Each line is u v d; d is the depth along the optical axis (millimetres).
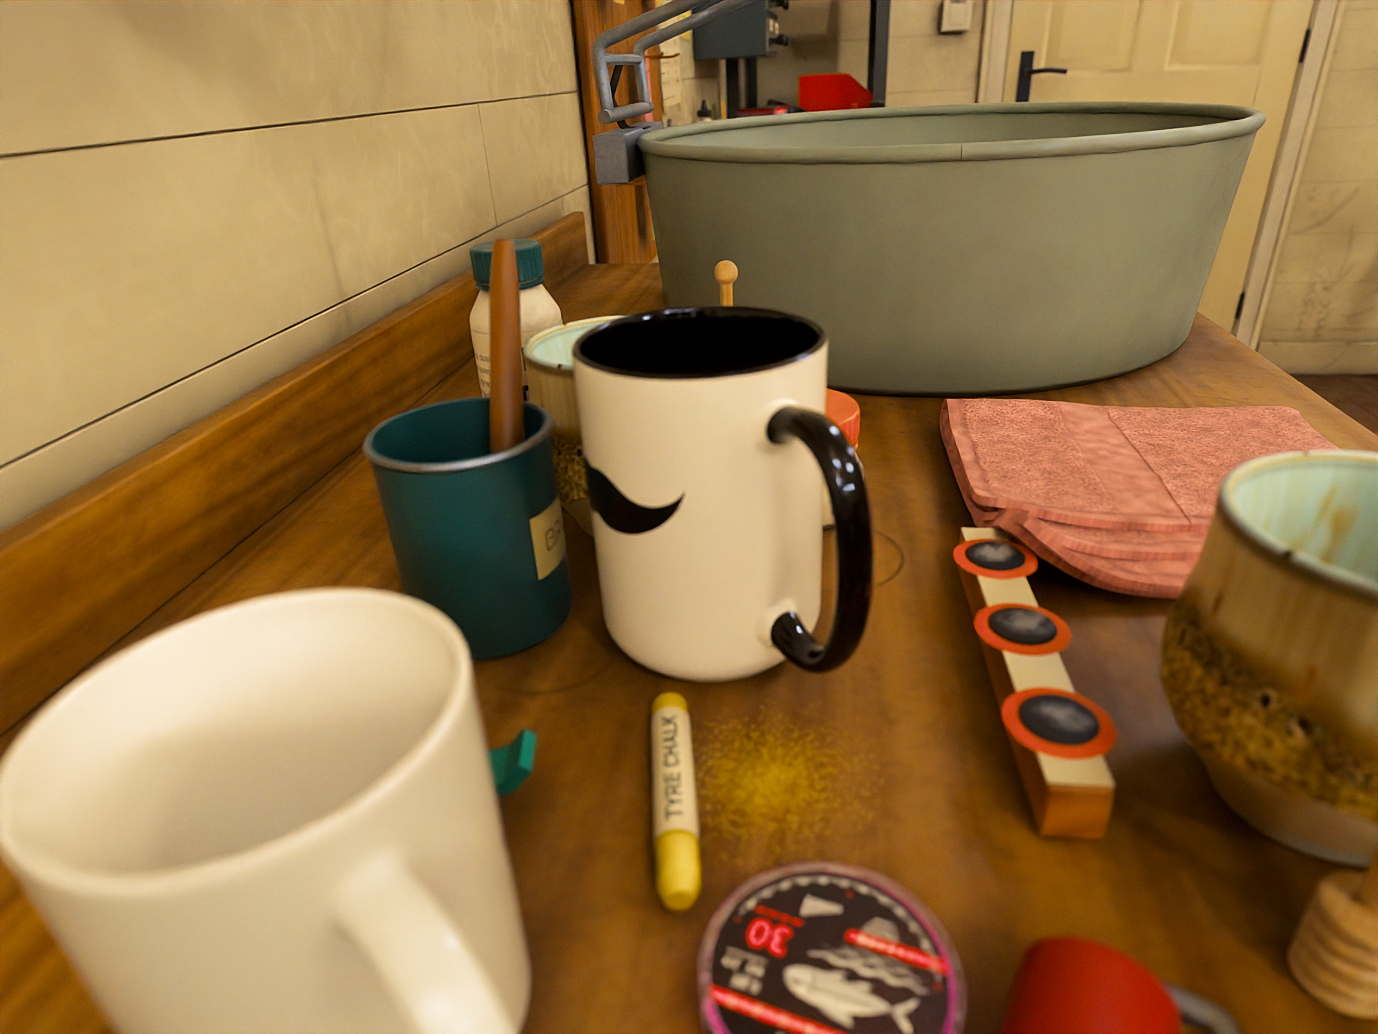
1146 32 2653
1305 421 451
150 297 399
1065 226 493
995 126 839
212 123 436
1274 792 215
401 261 629
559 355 412
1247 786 223
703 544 275
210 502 403
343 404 511
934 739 279
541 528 318
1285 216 2811
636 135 665
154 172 400
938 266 507
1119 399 539
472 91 744
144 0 391
